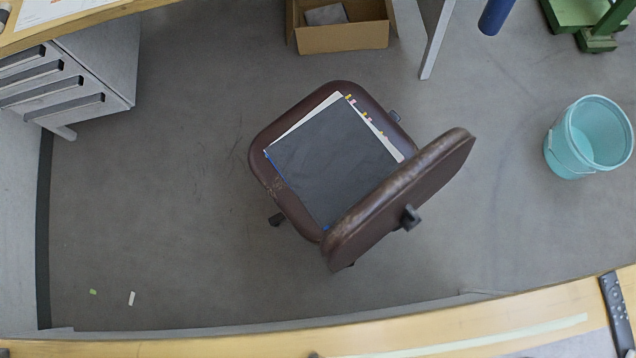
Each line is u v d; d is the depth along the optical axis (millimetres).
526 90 1649
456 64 1704
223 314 1505
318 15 1755
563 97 1628
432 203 1556
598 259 1435
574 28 1635
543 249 1470
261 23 1836
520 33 1726
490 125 1620
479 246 1497
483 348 636
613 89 1619
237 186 1635
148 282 1558
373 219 660
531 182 1543
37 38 929
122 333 1238
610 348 608
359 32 1587
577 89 1633
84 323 1529
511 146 1589
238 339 673
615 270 634
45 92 1207
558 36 1710
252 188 1628
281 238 1566
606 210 1483
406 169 669
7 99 1220
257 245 1566
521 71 1674
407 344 650
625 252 1429
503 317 647
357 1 1825
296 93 1723
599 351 610
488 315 651
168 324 1508
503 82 1666
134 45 1585
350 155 1105
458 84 1679
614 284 625
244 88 1750
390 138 1116
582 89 1631
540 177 1545
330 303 1488
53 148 1763
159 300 1536
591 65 1659
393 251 1520
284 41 1798
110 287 1563
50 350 687
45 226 1632
